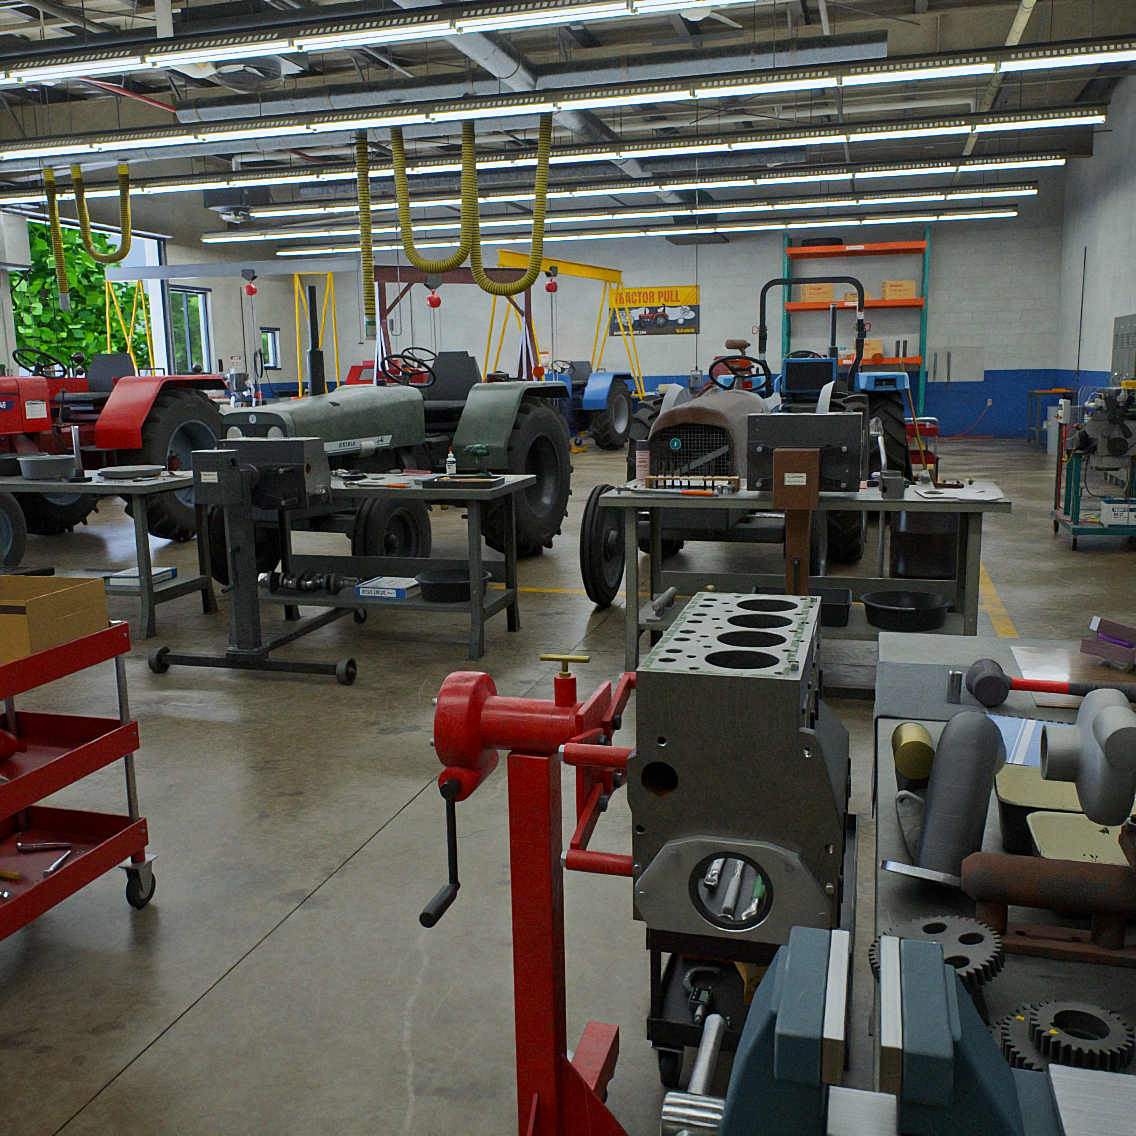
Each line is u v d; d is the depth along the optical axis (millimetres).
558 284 21634
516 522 7815
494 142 18675
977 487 4861
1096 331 15725
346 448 6769
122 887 3043
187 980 2569
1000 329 19553
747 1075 676
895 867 1158
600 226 21205
